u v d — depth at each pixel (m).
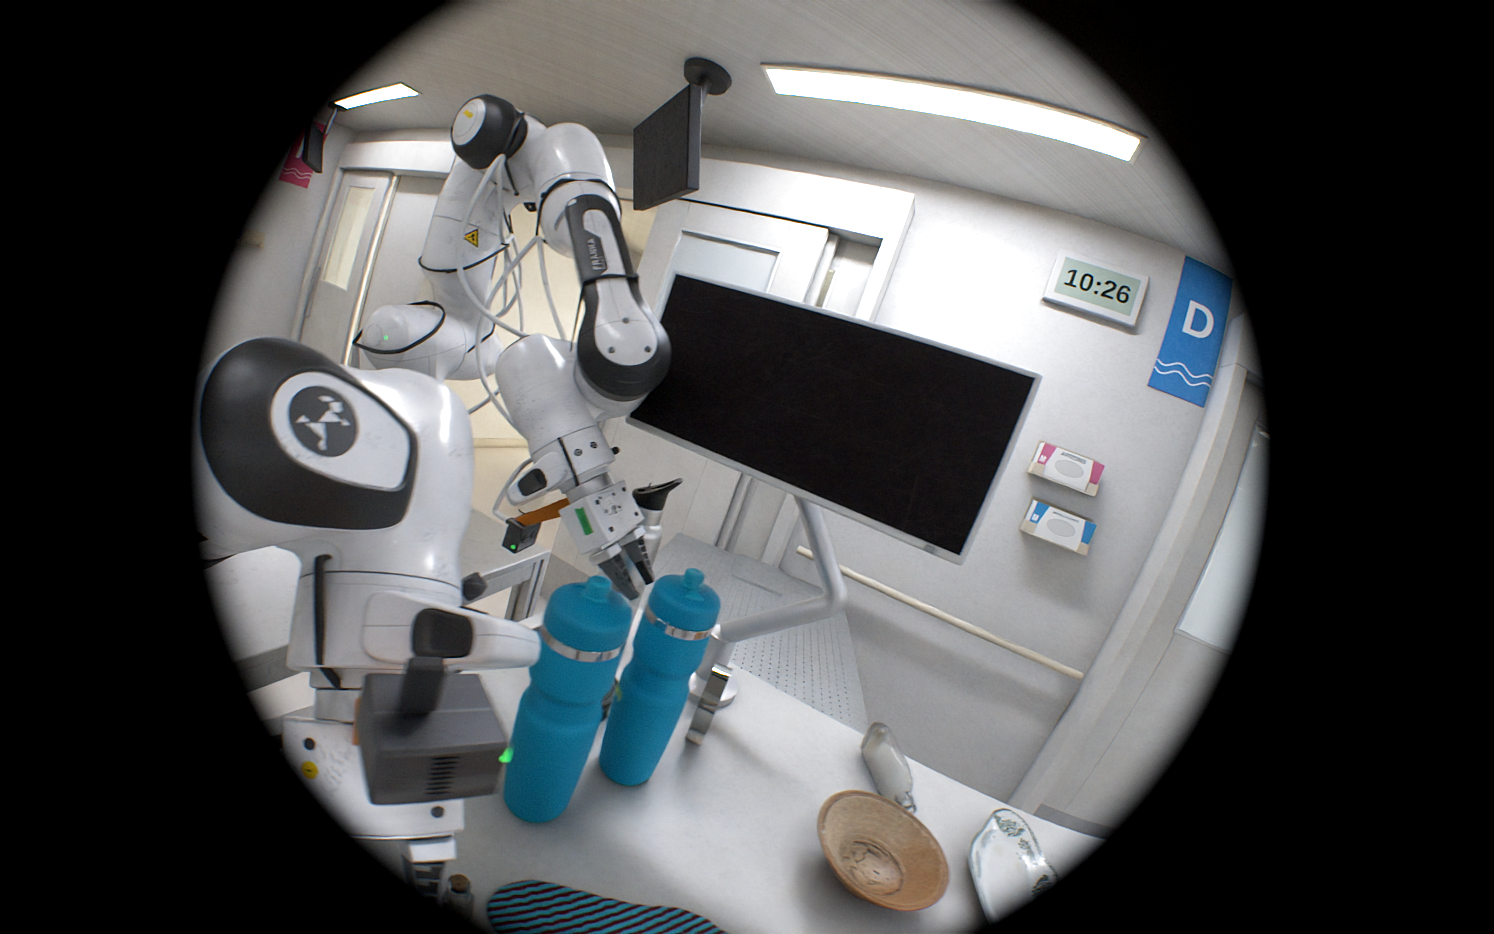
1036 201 1.716
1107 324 1.657
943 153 1.665
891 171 1.942
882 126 1.644
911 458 0.527
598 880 0.357
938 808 0.569
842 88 1.483
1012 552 1.809
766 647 1.356
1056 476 1.680
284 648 0.443
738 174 2.057
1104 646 1.651
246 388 0.156
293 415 0.170
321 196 3.572
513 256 4.195
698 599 0.439
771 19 1.271
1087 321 1.685
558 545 2.501
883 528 0.541
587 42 1.651
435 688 0.139
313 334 3.610
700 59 1.579
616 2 1.363
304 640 0.194
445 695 0.151
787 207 1.976
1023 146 1.429
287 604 0.501
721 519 2.137
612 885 0.357
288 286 3.639
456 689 0.157
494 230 0.688
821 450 0.566
